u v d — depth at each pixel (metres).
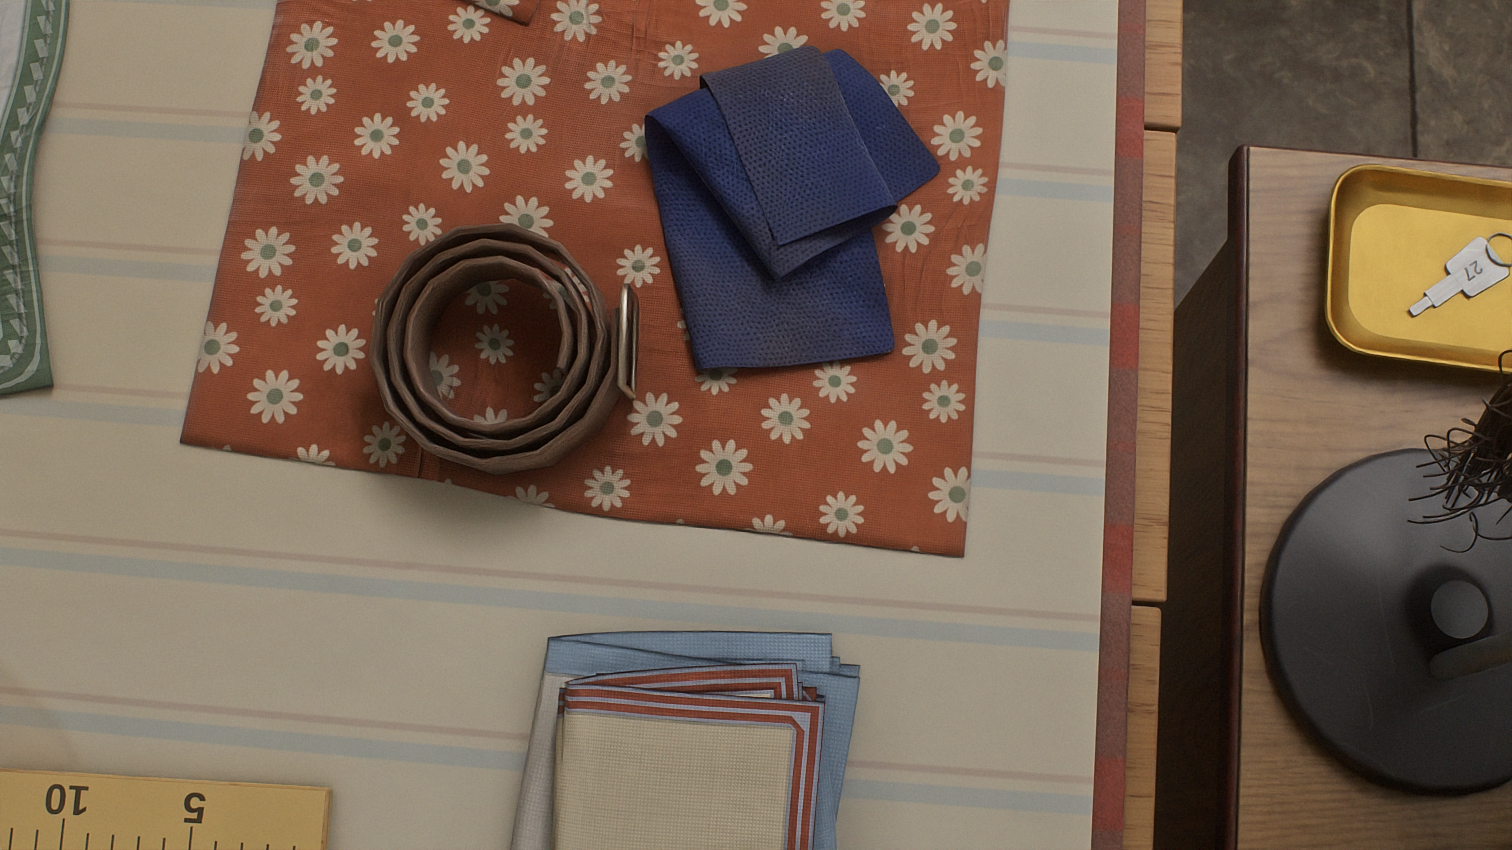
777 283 0.684
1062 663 0.654
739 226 0.681
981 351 0.682
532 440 0.643
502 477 0.671
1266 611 0.720
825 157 0.681
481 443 0.641
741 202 0.678
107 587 0.663
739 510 0.667
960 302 0.686
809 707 0.622
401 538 0.667
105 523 0.669
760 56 0.710
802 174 0.680
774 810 0.613
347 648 0.657
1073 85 0.708
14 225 0.692
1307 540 0.722
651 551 0.665
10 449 0.676
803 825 0.612
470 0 0.715
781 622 0.659
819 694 0.643
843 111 0.686
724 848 0.611
